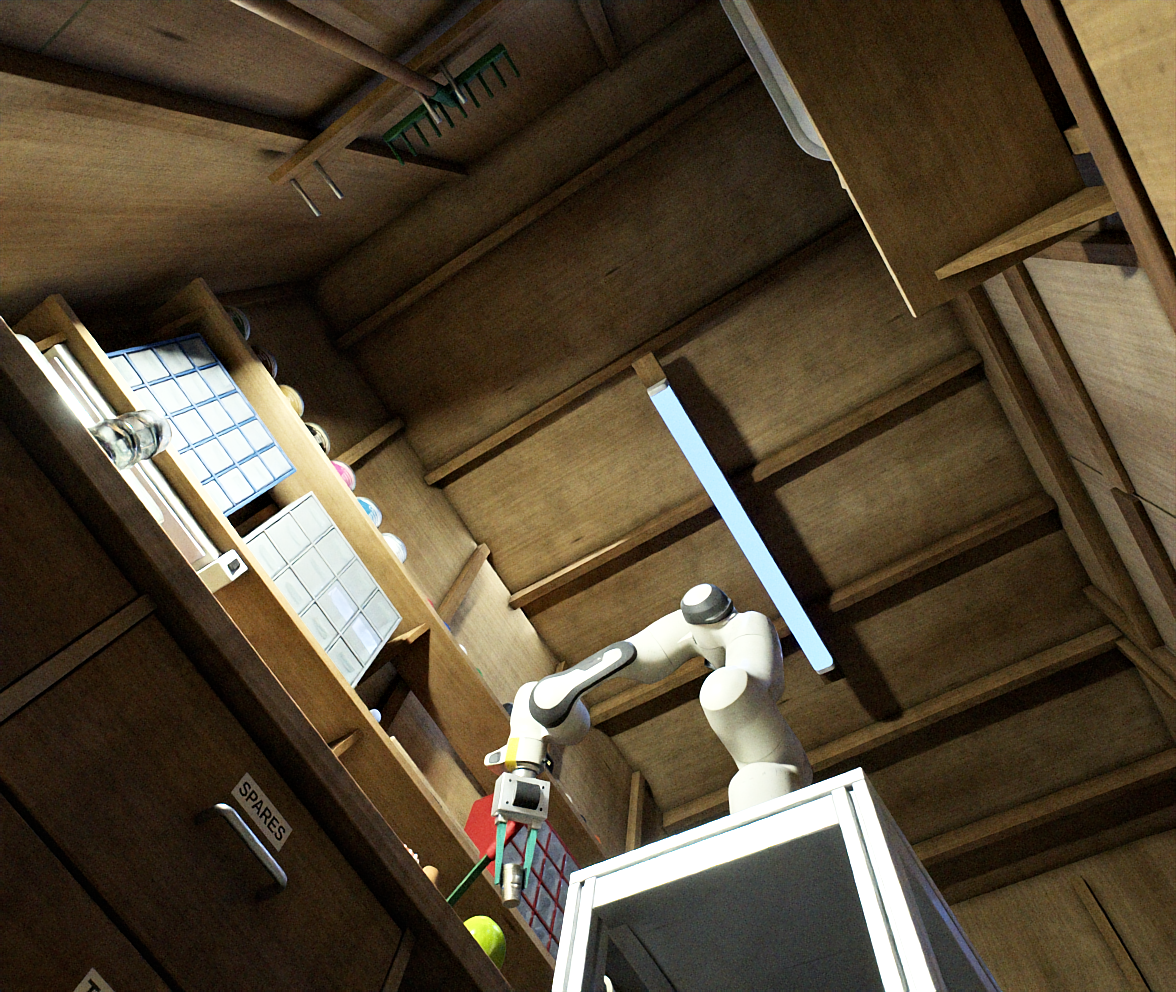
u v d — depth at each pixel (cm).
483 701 175.2
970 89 104.4
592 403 239.3
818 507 239.2
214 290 186.6
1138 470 152.9
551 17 148.9
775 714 106.8
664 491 244.1
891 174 109.4
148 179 111.8
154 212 123.7
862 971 75.5
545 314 233.6
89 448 74.2
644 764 272.8
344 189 173.4
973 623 243.2
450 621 216.1
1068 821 257.9
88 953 55.2
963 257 109.6
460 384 242.9
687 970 79.6
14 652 61.2
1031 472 228.1
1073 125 103.6
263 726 77.7
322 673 132.8
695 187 218.4
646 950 79.8
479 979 84.1
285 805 76.4
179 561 76.9
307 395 210.1
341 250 228.2
